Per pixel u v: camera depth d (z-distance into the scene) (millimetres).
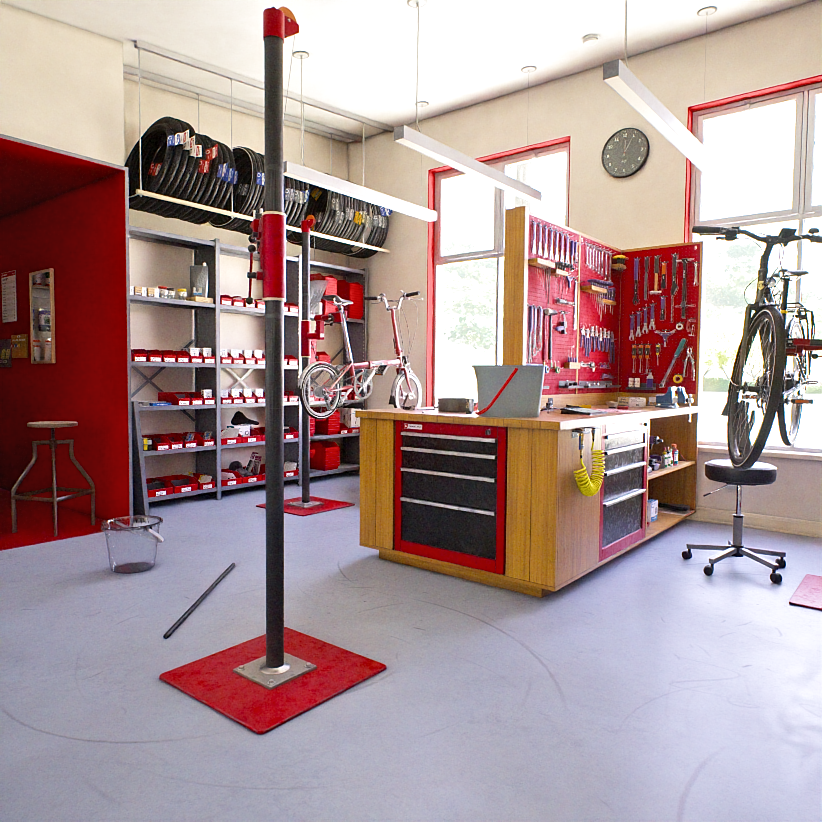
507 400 3229
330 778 1717
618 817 1575
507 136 5799
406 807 1605
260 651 2474
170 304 5406
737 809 1608
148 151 5103
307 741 1890
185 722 1987
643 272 4924
